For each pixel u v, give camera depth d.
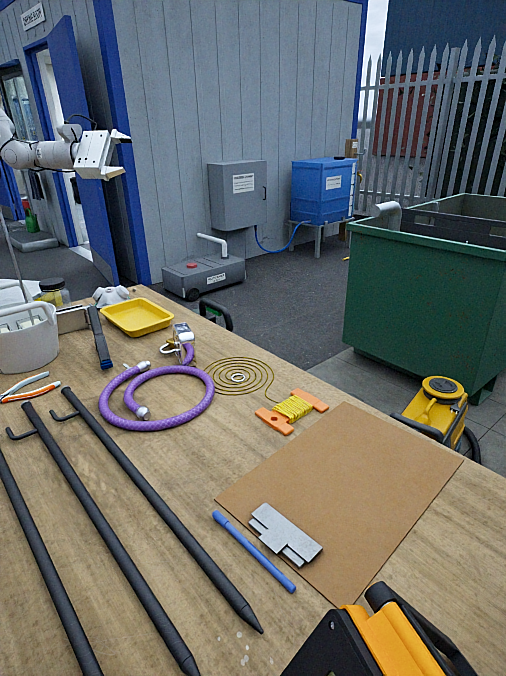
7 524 0.584
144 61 3.297
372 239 2.218
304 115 4.534
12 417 0.797
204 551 0.524
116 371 0.935
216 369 0.928
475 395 2.203
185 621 0.465
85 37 3.289
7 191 6.582
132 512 0.596
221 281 3.771
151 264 3.933
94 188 3.536
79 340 1.074
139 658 0.435
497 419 2.114
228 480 0.644
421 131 5.582
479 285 1.874
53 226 5.208
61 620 0.459
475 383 2.056
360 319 2.450
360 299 2.404
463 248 1.856
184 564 0.524
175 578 0.509
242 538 0.542
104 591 0.497
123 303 1.214
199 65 3.593
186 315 1.197
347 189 4.571
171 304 1.272
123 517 0.589
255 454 0.692
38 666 0.432
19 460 0.694
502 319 1.990
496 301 1.849
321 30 4.307
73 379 0.910
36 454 0.706
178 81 3.527
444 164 5.490
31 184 5.217
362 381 2.443
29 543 0.543
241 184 3.989
